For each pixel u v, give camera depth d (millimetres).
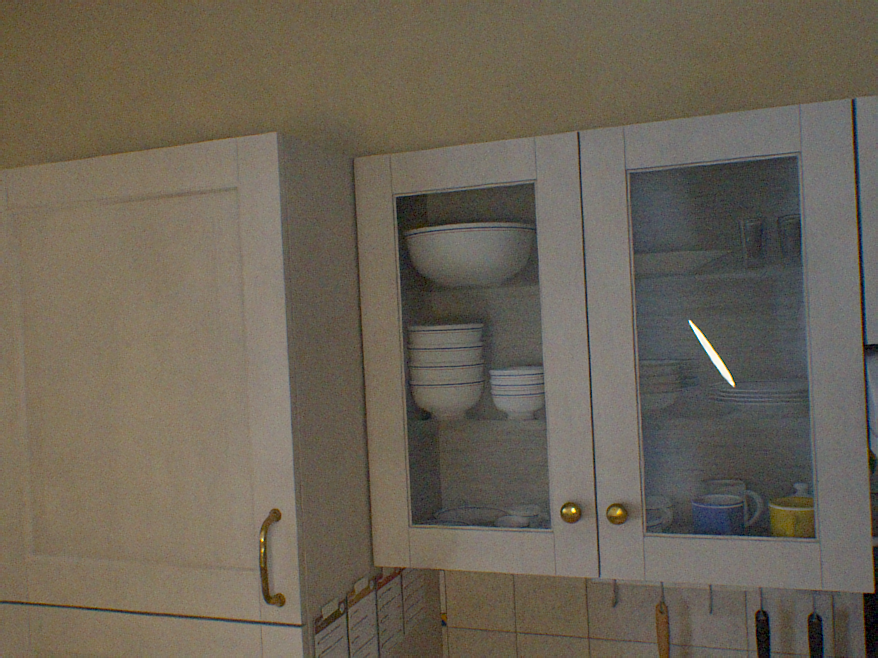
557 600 1766
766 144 1305
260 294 1319
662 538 1369
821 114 1278
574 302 1408
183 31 2046
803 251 1294
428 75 1840
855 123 1275
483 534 1469
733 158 1322
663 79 1676
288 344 1308
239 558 1349
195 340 1362
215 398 1352
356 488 1499
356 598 1472
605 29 1712
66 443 1453
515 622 1799
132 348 1404
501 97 1787
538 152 1423
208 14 2022
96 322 1427
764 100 1615
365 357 1537
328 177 1452
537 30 1758
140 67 2090
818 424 1288
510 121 1781
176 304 1373
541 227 1424
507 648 1804
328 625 1376
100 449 1430
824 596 1596
